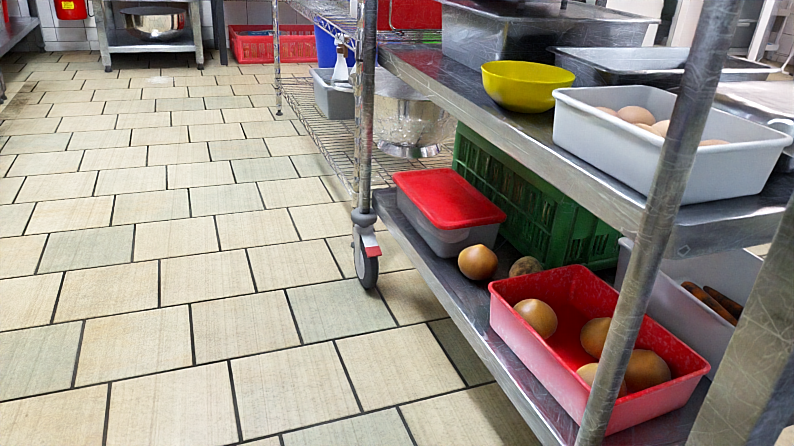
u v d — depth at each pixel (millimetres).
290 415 946
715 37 374
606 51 872
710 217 472
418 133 1517
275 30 2239
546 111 761
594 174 543
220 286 1265
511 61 805
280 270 1339
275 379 1019
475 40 934
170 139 2070
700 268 980
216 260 1359
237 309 1194
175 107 2418
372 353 1098
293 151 2038
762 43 4055
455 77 906
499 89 722
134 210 1560
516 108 735
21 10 3093
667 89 687
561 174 585
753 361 367
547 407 702
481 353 809
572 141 606
